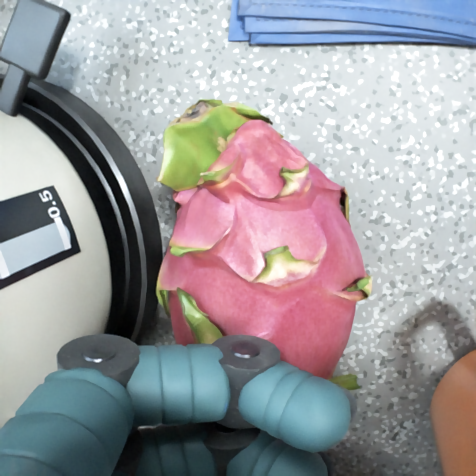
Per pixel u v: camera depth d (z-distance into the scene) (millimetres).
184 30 177
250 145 120
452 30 148
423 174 172
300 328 128
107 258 176
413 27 152
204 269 129
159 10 177
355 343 197
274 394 76
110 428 63
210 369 80
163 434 84
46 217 143
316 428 71
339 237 131
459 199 171
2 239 124
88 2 182
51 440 54
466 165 167
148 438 82
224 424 83
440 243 177
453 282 180
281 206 123
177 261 139
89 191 171
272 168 122
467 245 175
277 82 175
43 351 141
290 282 122
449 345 188
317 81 171
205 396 78
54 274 143
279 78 174
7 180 135
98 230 171
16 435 54
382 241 183
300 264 121
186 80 183
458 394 167
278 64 173
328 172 180
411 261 182
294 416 72
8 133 149
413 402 199
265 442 82
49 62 153
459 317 183
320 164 180
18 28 150
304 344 130
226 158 121
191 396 77
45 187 148
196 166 130
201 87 182
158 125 190
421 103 165
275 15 161
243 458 80
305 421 71
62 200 154
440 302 184
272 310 124
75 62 191
